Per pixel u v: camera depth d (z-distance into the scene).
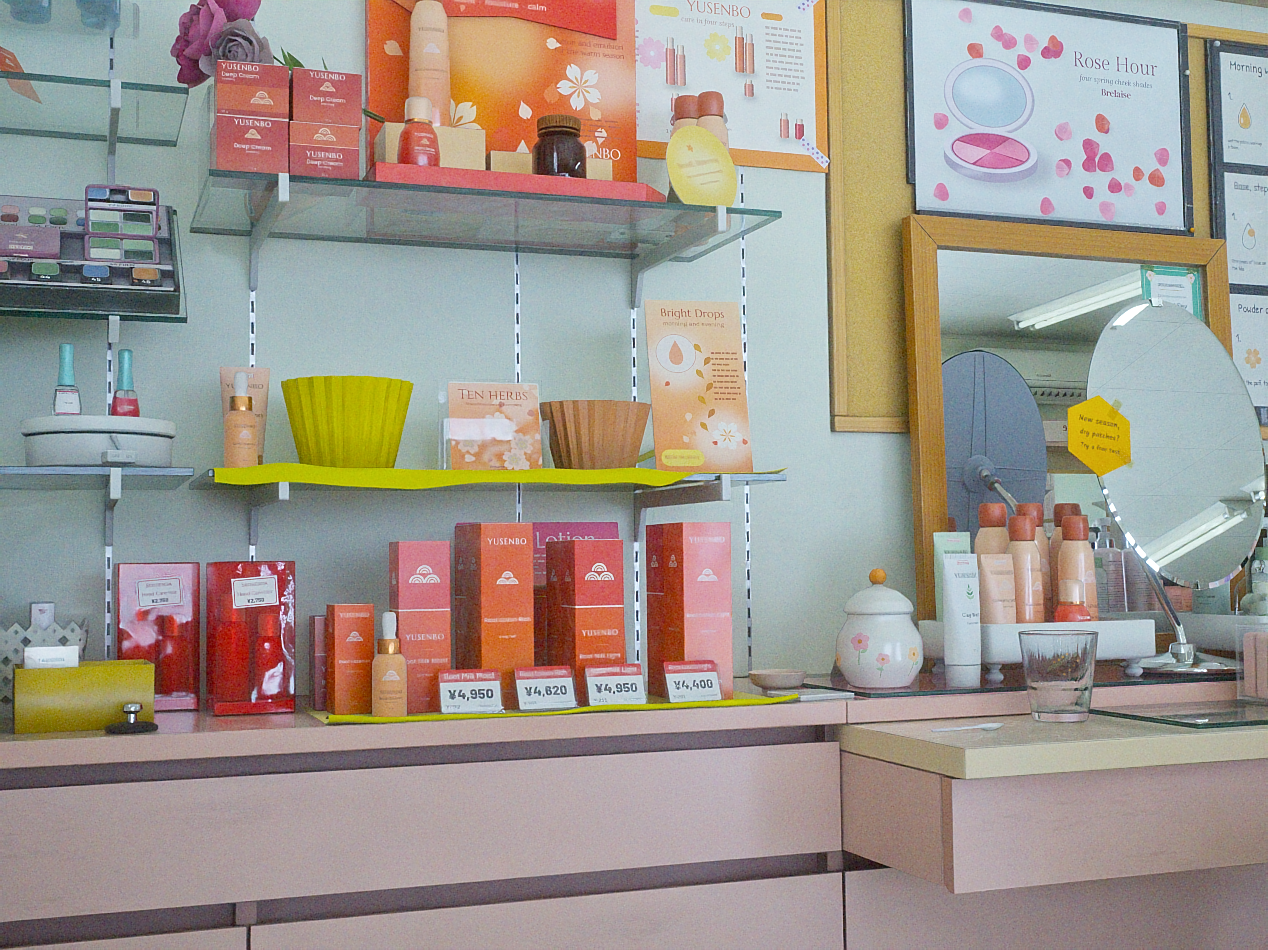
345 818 1.461
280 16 1.826
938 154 2.118
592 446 1.677
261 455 1.672
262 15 1.818
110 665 1.526
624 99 1.932
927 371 2.048
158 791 1.404
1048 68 2.189
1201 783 1.540
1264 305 2.302
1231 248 2.286
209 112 1.791
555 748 1.582
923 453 2.035
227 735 1.413
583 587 1.606
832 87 2.072
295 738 1.434
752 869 1.650
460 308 1.882
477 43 1.874
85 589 1.716
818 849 1.630
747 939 1.597
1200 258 2.232
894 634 1.698
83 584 1.715
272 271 1.806
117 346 1.742
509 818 1.516
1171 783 1.528
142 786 1.400
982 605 1.794
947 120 2.126
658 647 1.707
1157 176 2.245
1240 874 1.818
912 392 2.052
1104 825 1.498
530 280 1.915
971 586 1.729
